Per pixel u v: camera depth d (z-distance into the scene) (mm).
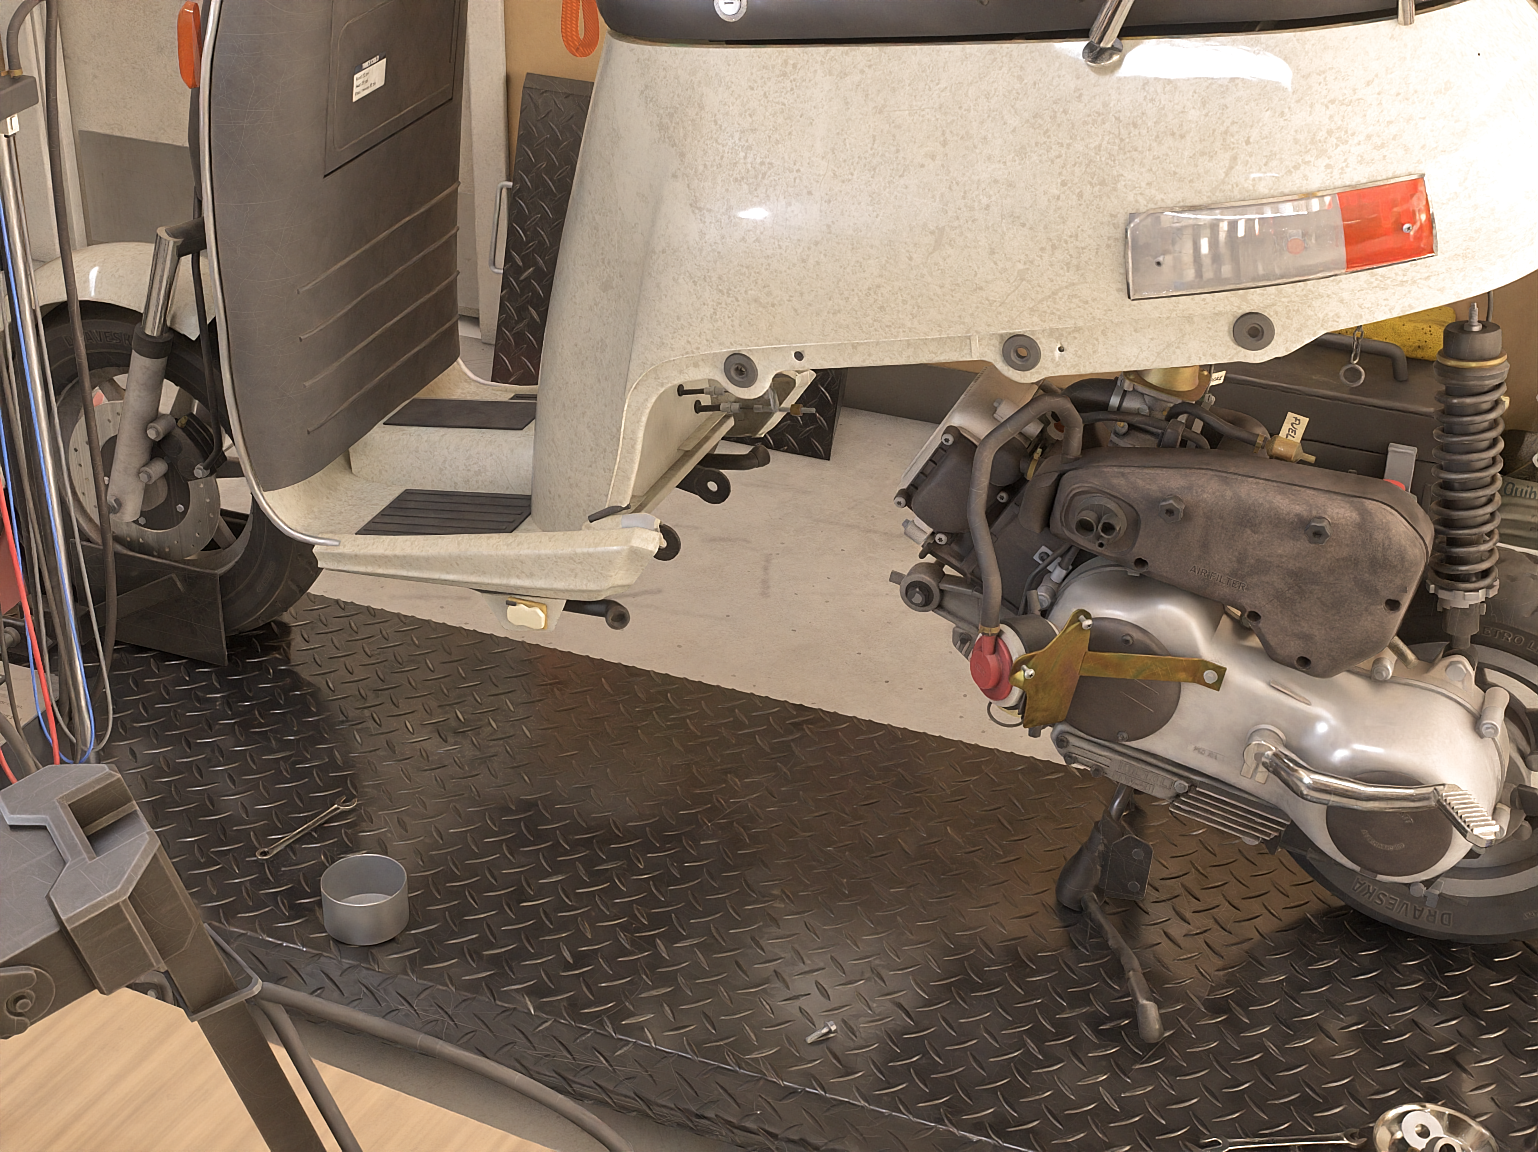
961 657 3190
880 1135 2157
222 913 2371
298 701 2715
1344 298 1946
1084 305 1992
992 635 2111
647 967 2313
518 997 2270
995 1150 2114
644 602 3301
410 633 2851
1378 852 2118
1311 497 2046
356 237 2426
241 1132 1371
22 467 2244
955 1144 2128
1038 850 2493
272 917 2369
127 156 4233
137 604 2751
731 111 2084
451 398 2615
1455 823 2008
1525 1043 2241
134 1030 1447
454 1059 955
